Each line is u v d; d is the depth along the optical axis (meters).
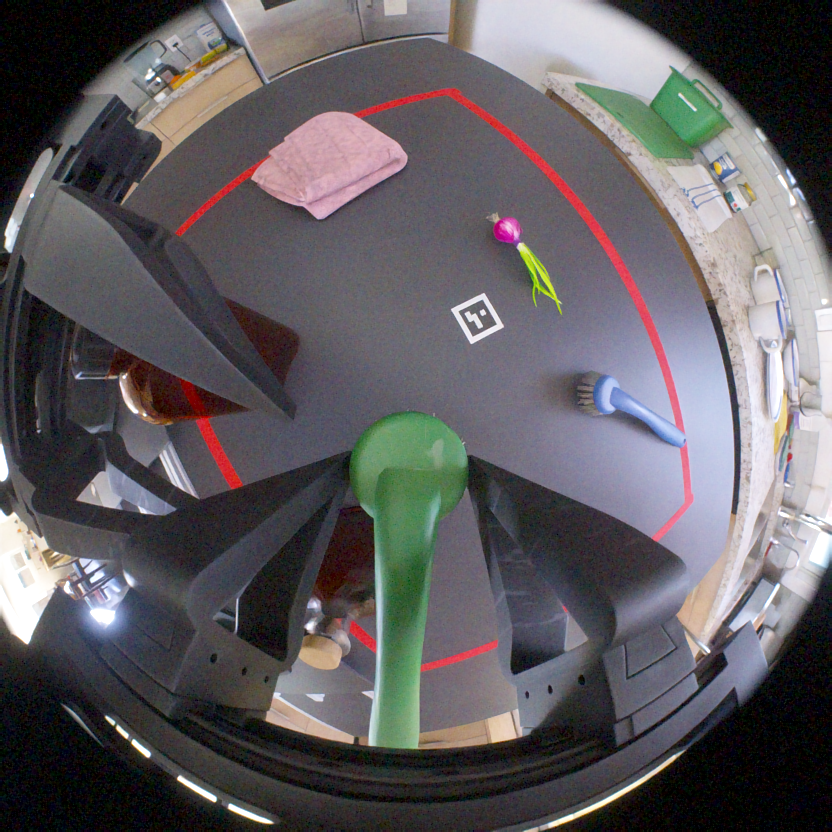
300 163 0.212
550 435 0.257
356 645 0.291
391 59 0.208
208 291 0.051
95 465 0.052
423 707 0.306
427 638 0.285
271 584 0.054
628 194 0.221
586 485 0.259
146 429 0.252
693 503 0.253
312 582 0.062
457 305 0.252
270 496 0.052
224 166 0.244
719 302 0.218
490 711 0.305
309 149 0.210
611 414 0.252
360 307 0.256
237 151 0.241
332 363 0.261
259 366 0.059
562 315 0.247
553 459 0.259
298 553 0.062
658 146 0.162
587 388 0.236
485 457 0.262
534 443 0.258
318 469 0.073
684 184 0.166
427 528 0.074
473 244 0.245
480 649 0.284
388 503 0.077
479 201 0.240
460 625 0.281
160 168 0.244
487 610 0.277
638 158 0.197
